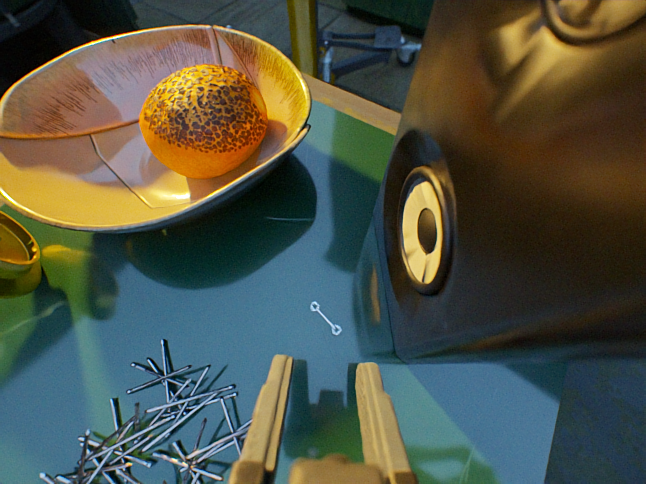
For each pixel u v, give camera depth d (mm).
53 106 226
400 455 98
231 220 236
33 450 161
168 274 212
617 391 183
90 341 189
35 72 218
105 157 245
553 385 183
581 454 167
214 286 209
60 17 966
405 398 177
